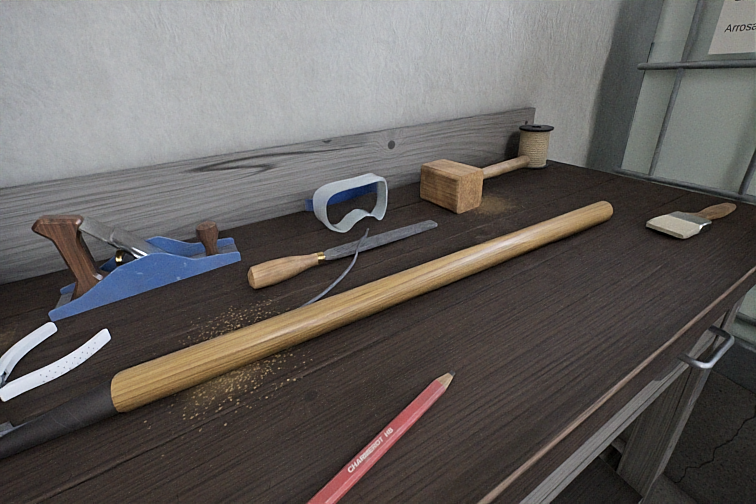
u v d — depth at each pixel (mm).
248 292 443
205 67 550
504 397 283
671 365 509
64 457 258
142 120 530
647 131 964
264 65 592
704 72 832
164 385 288
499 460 239
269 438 262
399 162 781
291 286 450
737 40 756
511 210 640
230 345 312
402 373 311
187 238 601
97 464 251
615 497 810
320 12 611
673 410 709
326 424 270
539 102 990
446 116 832
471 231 569
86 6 459
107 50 484
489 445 248
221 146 599
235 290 448
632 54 1153
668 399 713
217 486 233
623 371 300
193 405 293
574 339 338
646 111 956
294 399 293
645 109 958
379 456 241
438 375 307
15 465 254
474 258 433
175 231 587
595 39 1028
